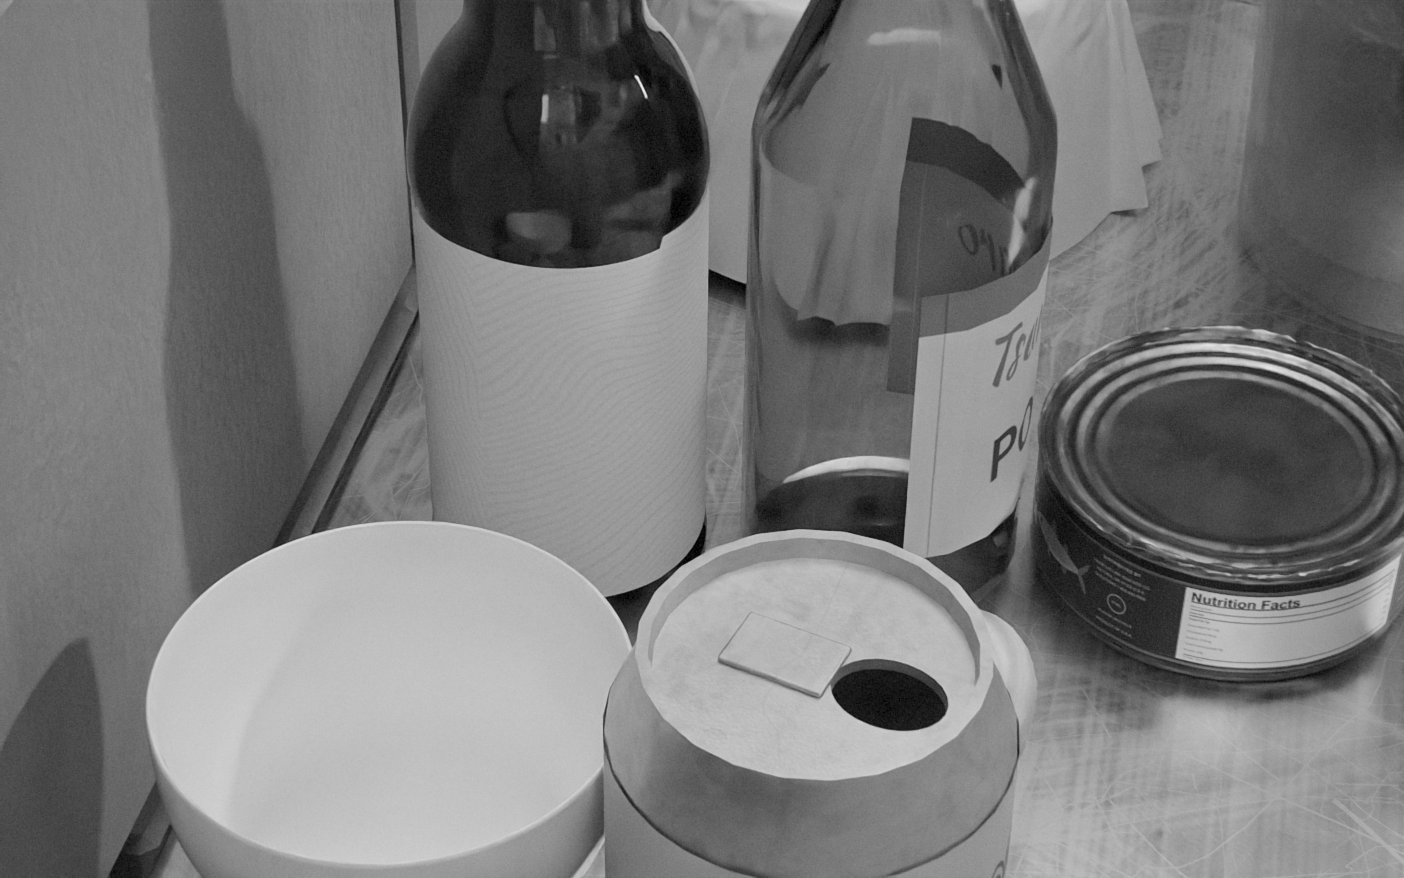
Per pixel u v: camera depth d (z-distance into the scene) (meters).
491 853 0.462
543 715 0.527
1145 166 0.763
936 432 0.583
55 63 0.475
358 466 0.664
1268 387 0.643
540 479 0.577
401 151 0.689
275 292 0.607
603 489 0.580
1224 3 0.828
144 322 0.532
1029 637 0.622
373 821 0.549
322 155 0.627
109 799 0.551
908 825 0.429
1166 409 0.637
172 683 0.499
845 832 0.426
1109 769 0.592
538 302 0.548
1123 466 0.621
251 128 0.577
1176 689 0.610
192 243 0.552
